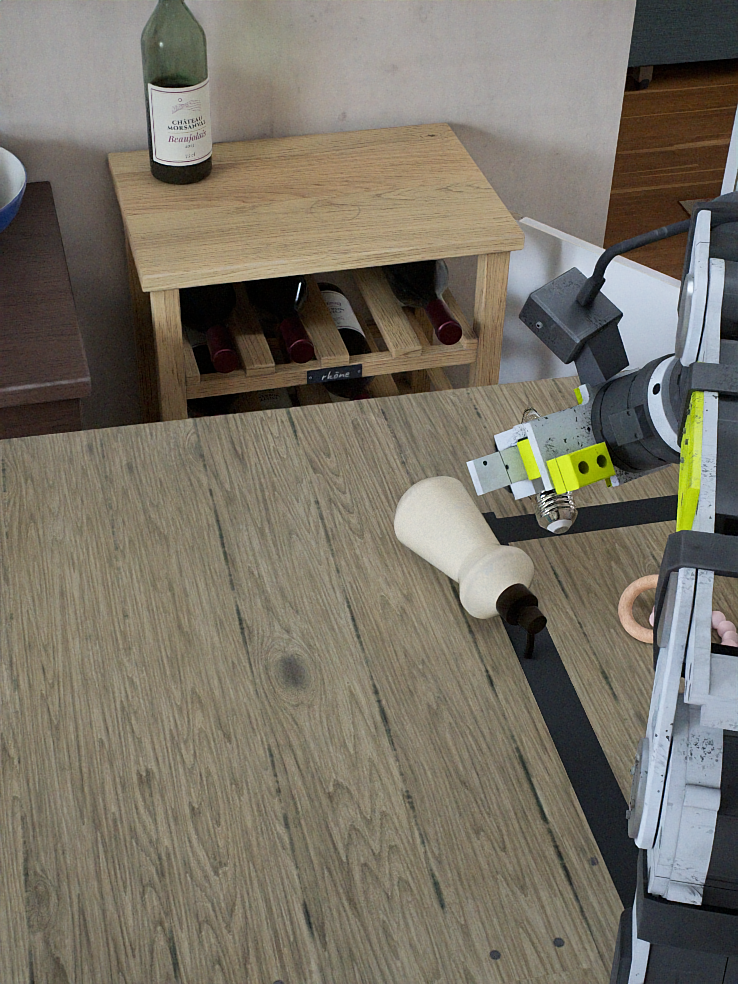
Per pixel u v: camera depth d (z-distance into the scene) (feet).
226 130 6.214
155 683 3.852
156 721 3.749
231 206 5.747
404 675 3.895
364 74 6.220
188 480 4.519
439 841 3.476
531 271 6.192
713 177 12.430
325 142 6.207
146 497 4.450
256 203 5.771
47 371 5.007
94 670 3.883
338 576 4.193
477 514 4.097
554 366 6.352
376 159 6.094
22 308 5.316
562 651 3.979
